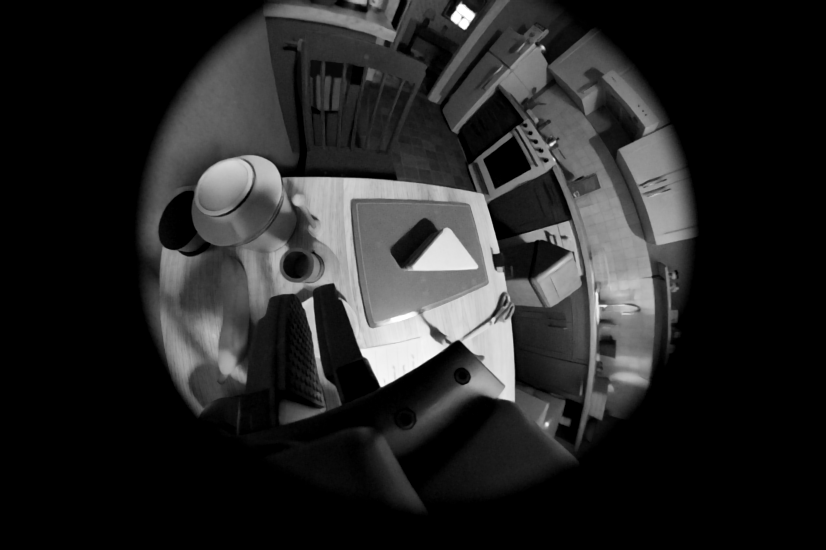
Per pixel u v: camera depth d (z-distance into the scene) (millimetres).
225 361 79
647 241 519
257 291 142
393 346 205
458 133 1857
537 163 976
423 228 281
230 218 84
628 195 643
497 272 364
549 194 960
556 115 1043
